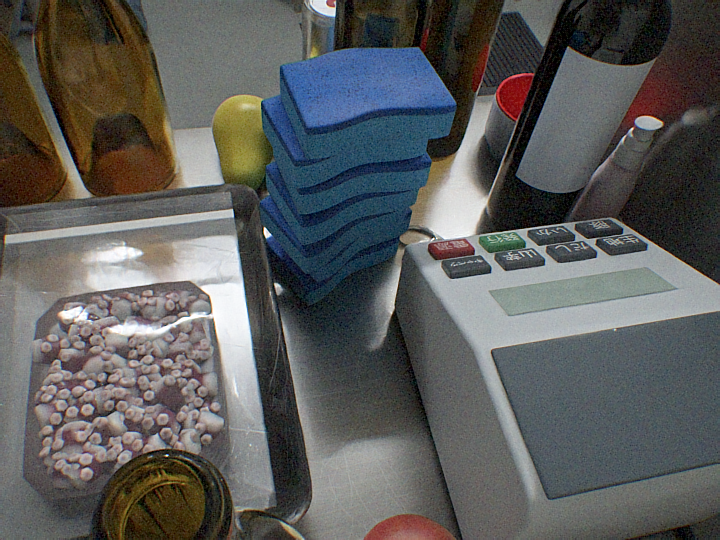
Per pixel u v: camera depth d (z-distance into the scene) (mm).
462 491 379
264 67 2077
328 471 419
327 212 421
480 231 566
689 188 476
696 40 450
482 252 420
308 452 426
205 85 1991
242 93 1983
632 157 495
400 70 393
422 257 417
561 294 364
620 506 294
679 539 412
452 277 387
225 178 548
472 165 620
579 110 433
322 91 373
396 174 423
